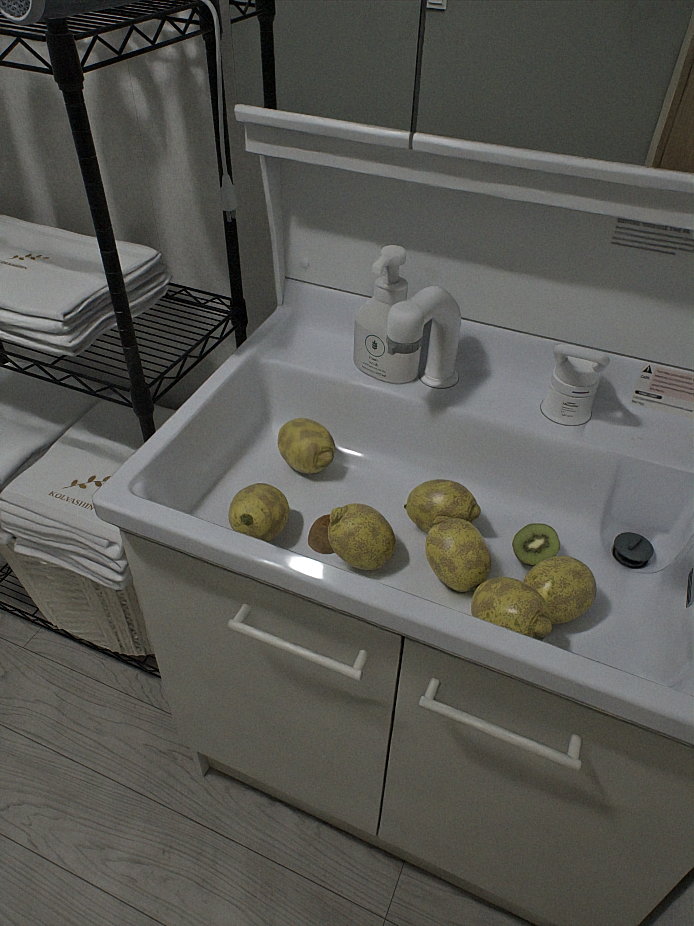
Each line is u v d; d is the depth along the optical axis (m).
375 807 1.061
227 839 1.271
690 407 0.928
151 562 0.882
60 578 1.306
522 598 0.749
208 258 1.143
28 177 1.195
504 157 0.751
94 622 1.407
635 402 0.951
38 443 1.213
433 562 0.838
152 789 1.334
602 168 0.719
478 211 0.892
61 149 1.130
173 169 1.066
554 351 0.843
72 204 1.192
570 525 0.946
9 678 1.502
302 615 0.814
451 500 0.877
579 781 0.788
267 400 1.061
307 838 1.275
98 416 1.269
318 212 0.985
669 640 0.761
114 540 1.070
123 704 1.461
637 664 0.785
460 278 0.958
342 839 1.275
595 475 0.911
